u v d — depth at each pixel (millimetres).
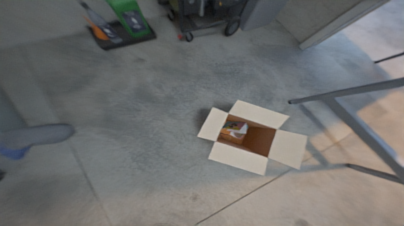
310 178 615
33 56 633
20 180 494
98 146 555
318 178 619
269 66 771
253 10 672
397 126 751
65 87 608
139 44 716
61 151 535
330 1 626
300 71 786
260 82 733
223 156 381
